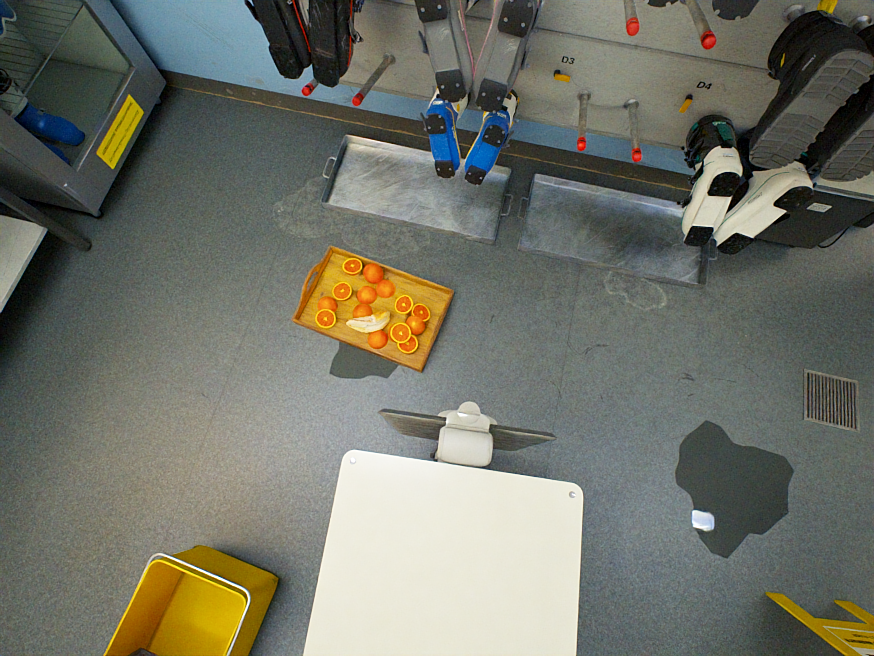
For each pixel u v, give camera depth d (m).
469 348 1.792
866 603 1.522
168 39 1.914
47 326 1.826
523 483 0.812
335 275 1.878
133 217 1.975
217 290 1.871
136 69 1.891
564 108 1.661
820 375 1.751
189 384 1.753
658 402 1.726
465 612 0.752
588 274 1.886
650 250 1.913
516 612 0.752
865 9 1.148
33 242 1.708
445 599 0.758
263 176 2.036
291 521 1.605
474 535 0.787
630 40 1.368
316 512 1.613
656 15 1.283
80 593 1.539
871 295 1.853
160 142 2.093
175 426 1.706
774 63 1.148
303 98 2.049
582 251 1.913
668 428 1.697
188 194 2.009
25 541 1.589
